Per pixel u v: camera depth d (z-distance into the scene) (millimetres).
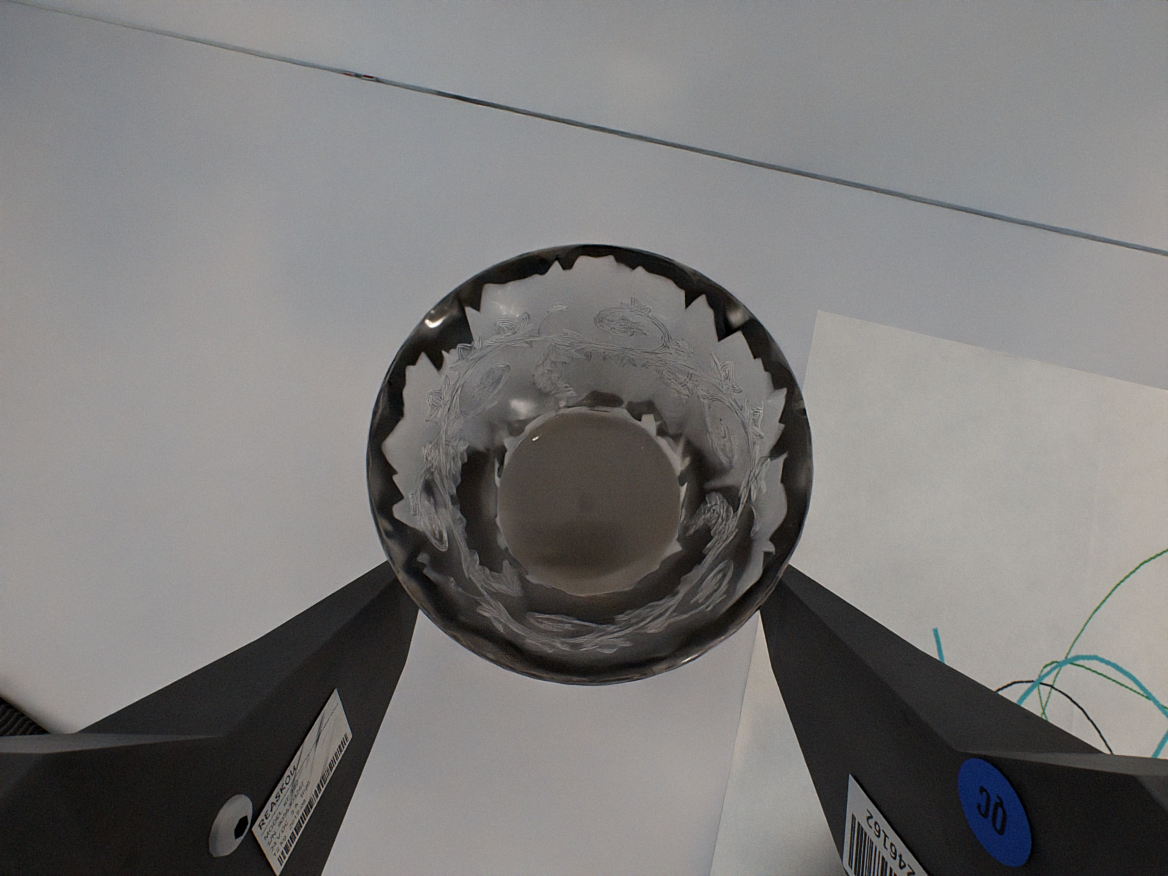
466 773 183
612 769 183
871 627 93
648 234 215
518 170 219
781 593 109
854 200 217
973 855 65
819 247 214
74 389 204
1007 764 60
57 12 232
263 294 211
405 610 114
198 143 221
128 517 197
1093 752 68
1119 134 172
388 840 179
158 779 60
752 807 180
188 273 212
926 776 72
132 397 204
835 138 200
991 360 206
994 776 62
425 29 197
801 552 194
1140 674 187
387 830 180
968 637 189
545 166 219
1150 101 160
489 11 184
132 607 191
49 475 199
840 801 92
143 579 193
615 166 219
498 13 184
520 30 188
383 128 222
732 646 189
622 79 197
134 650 189
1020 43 154
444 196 217
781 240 214
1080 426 201
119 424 202
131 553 195
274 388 204
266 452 200
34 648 189
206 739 66
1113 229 208
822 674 96
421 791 182
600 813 181
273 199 217
